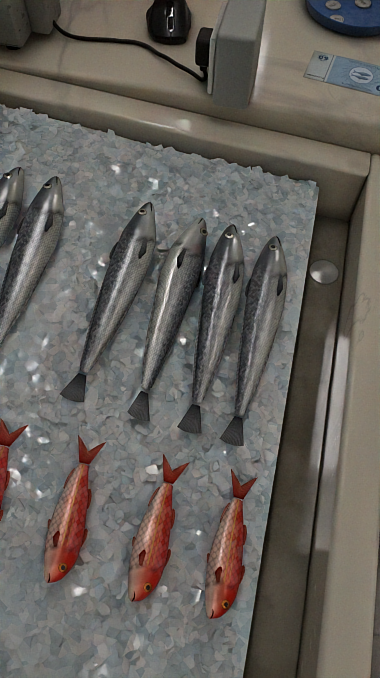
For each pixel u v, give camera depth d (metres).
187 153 0.859
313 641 0.563
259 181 0.826
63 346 0.669
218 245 0.722
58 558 0.543
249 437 0.648
